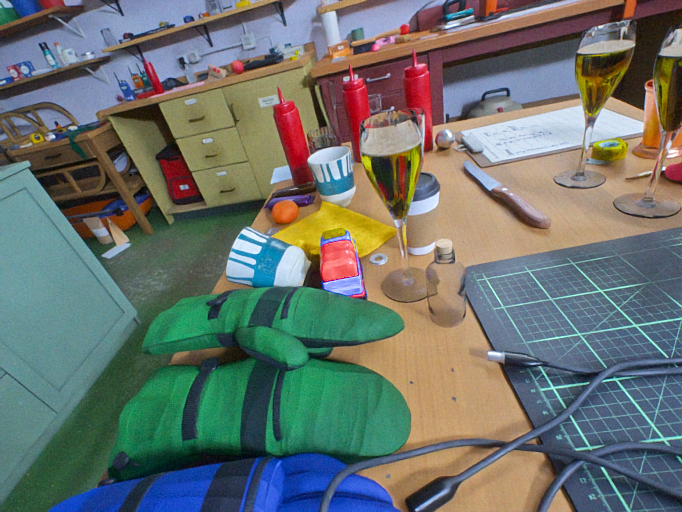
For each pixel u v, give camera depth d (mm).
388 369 350
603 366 300
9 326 1207
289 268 440
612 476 237
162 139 2785
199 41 2359
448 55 1743
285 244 460
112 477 295
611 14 1568
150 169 2618
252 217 2536
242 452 283
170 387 328
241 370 319
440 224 540
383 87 1864
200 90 2092
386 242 533
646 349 303
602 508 225
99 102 2706
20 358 1229
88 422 1348
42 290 1325
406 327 388
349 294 403
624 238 420
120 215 2718
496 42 1686
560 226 470
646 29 1880
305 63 1989
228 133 2245
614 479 236
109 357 1603
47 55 2425
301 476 246
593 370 293
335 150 654
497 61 2204
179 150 2521
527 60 2180
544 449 255
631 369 293
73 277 1451
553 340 331
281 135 734
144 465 294
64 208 3341
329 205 648
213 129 2242
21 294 1254
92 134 2284
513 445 260
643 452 244
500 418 287
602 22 1589
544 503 232
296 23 2223
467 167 660
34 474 1216
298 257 451
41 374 1291
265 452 278
